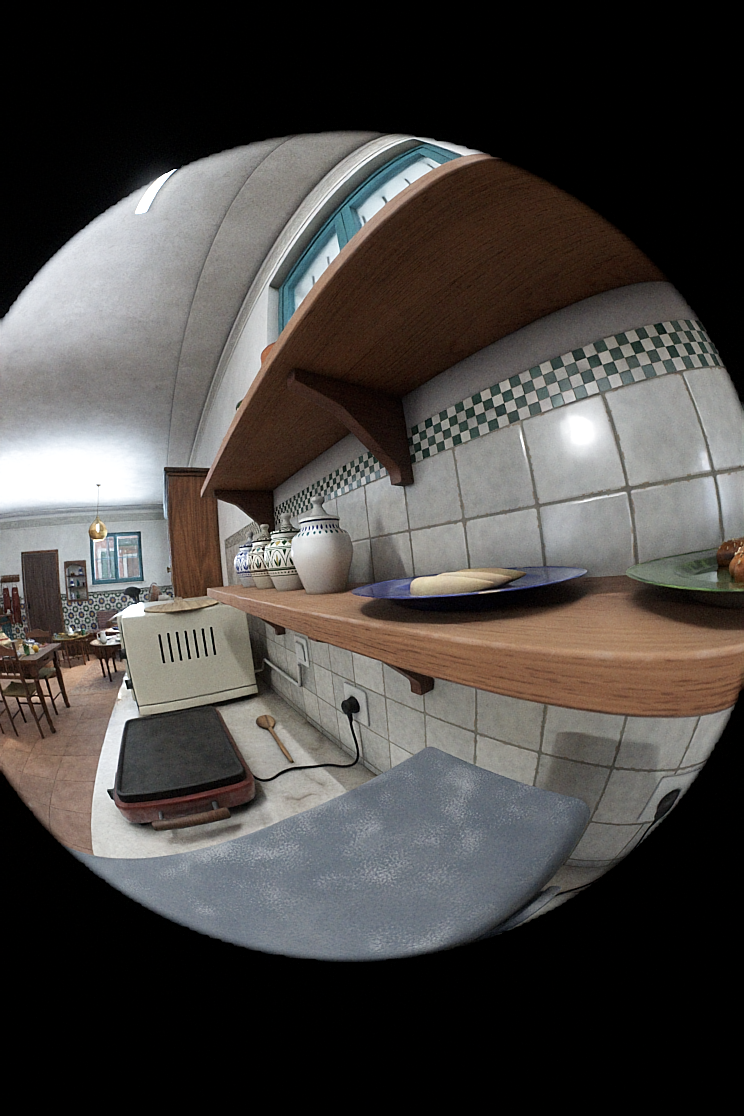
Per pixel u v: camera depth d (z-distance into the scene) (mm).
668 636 70
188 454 3517
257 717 865
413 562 451
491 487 335
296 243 797
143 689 797
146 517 5797
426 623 173
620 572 217
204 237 853
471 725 364
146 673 812
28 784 637
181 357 1751
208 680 926
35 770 877
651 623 88
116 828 284
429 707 431
